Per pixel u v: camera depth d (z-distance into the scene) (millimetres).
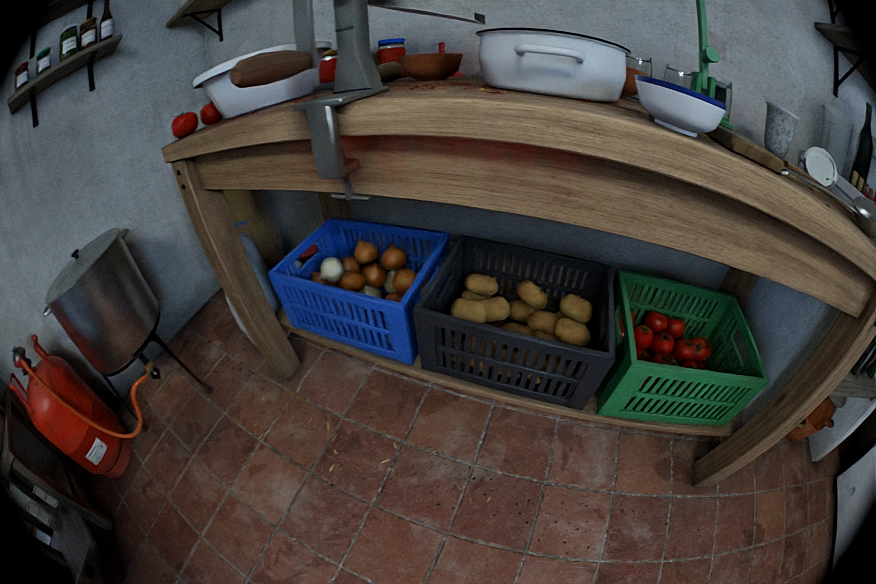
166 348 712
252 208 1034
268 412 839
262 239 1126
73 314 379
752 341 472
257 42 769
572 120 221
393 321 661
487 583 477
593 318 742
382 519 614
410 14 623
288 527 568
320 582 461
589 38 225
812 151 219
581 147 232
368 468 724
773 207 168
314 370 974
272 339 834
